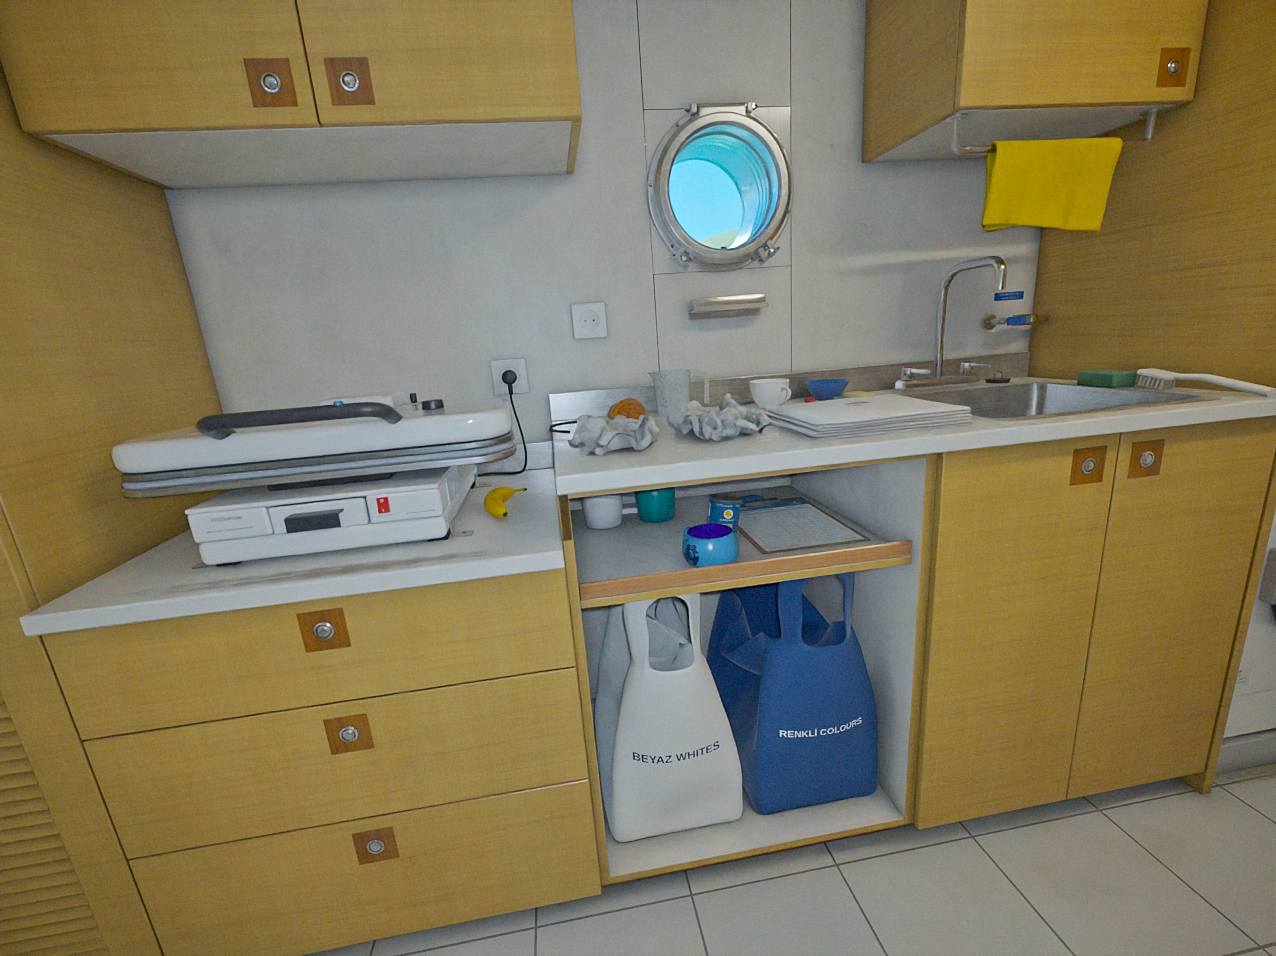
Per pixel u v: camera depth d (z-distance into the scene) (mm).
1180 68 1107
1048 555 1041
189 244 1227
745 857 1192
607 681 1447
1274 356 1051
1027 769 1165
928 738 1105
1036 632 1081
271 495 914
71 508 884
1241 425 1035
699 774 1127
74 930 929
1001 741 1135
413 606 881
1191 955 958
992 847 1177
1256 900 1037
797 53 1316
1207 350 1157
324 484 950
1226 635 1158
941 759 1123
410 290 1315
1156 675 1155
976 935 1014
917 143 1269
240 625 848
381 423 907
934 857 1165
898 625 1116
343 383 1342
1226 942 973
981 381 1568
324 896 985
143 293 1096
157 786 890
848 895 1102
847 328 1496
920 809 1148
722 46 1289
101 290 992
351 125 937
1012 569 1036
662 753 1096
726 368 1473
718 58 1294
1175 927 1003
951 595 1030
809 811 1205
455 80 931
